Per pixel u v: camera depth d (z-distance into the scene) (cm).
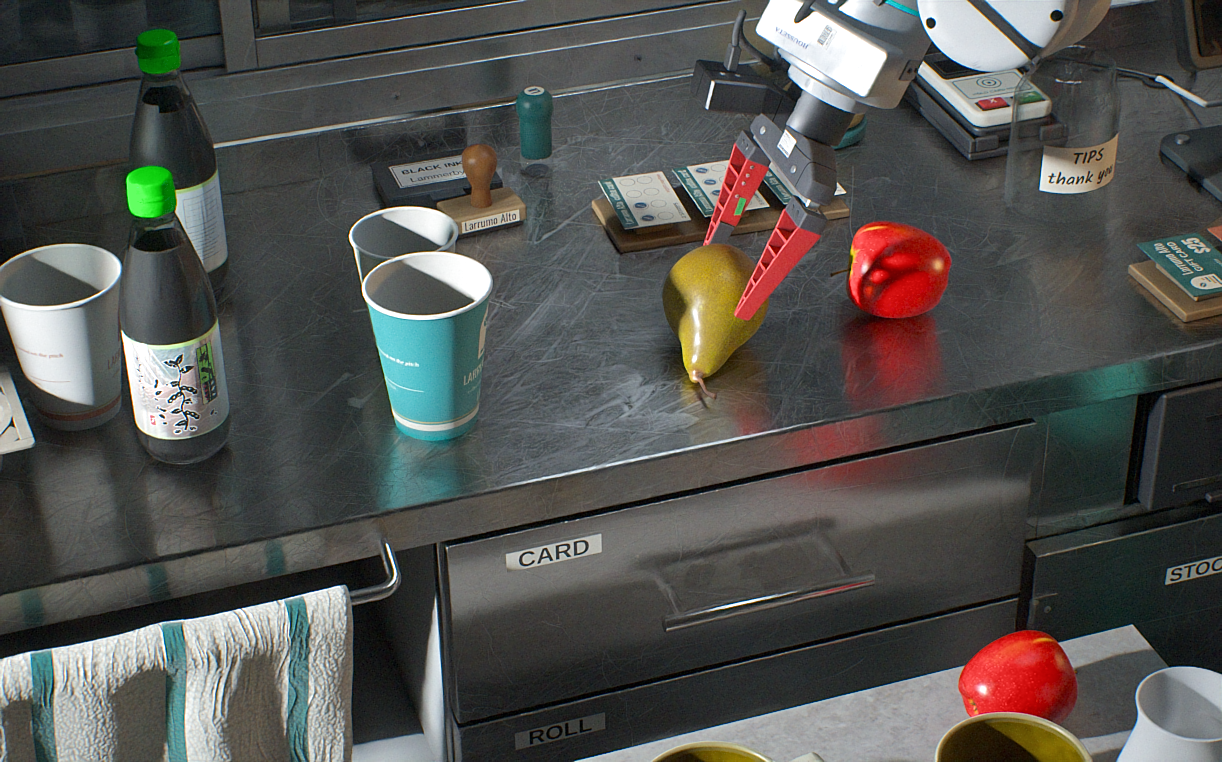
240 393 165.2
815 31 155.1
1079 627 180.9
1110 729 159.9
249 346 170.6
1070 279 177.4
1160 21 213.4
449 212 183.9
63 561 148.5
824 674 174.2
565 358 168.6
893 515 168.0
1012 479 170.0
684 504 160.8
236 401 164.3
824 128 160.7
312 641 150.4
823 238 183.4
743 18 158.2
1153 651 167.0
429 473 156.4
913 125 200.2
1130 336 170.3
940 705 162.3
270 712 152.7
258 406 163.7
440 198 186.7
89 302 155.1
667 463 158.4
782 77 202.9
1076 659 166.3
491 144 196.8
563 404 163.4
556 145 197.8
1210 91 205.2
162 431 155.1
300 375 167.1
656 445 158.9
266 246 183.4
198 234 172.5
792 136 162.1
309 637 150.1
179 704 149.9
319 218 187.2
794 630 170.8
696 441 159.3
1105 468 175.7
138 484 155.7
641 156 195.9
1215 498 177.0
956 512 169.9
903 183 191.1
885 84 156.0
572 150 197.0
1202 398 172.0
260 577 152.0
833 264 179.8
